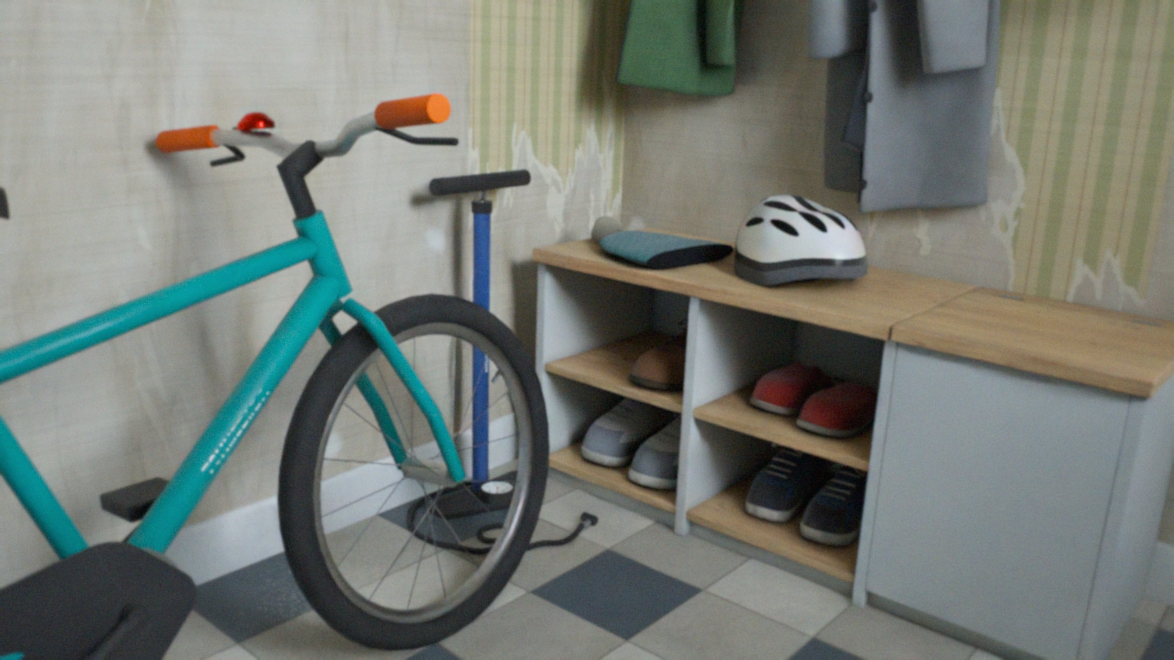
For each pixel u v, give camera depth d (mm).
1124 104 1531
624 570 1675
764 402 1711
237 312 1546
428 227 1808
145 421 1464
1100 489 1306
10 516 1338
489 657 1423
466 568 1662
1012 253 1688
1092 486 1312
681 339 1870
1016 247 1681
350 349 1278
